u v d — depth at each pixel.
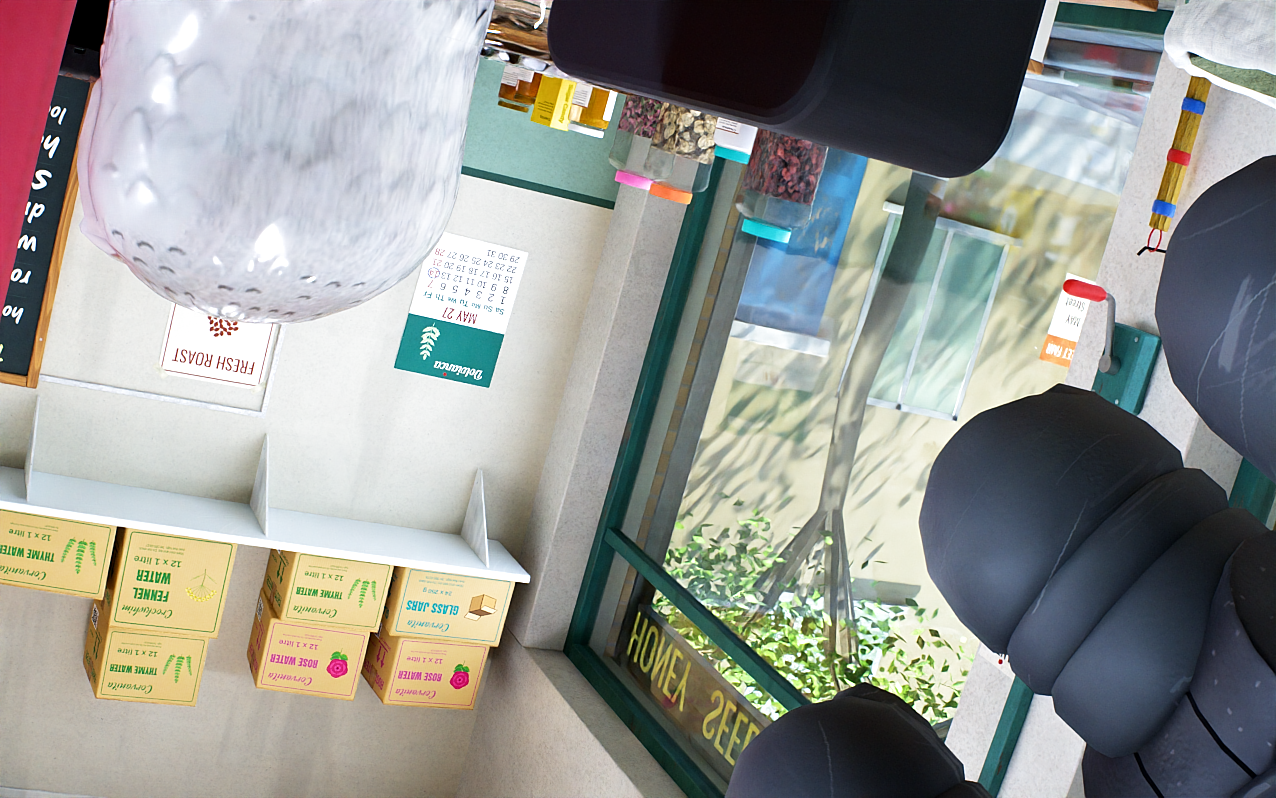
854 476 11.802
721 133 2.933
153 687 4.317
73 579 4.127
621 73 0.272
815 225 11.103
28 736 4.476
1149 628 0.094
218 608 4.326
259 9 0.181
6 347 4.158
